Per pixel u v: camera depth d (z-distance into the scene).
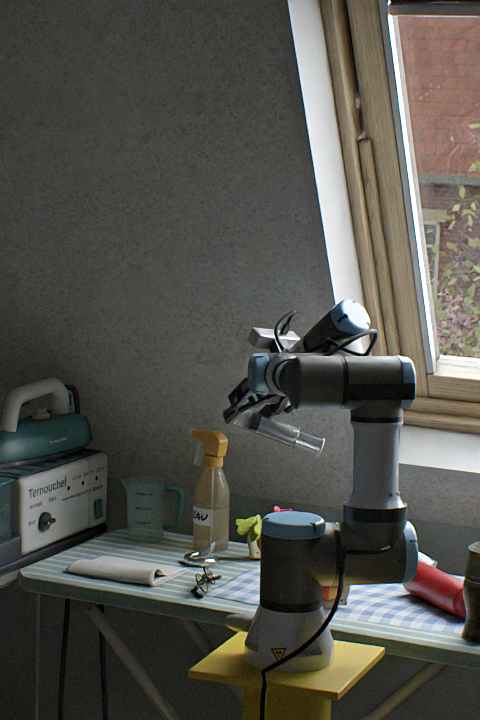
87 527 3.352
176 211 3.136
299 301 3.130
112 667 3.620
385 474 2.556
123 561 3.128
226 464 3.414
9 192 3.275
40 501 3.191
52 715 3.699
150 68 2.997
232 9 2.869
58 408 3.375
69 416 3.356
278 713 2.556
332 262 3.065
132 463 3.519
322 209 3.007
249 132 2.982
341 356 2.768
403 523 2.568
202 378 3.322
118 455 3.524
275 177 3.009
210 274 3.181
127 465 3.528
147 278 3.247
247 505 3.438
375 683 3.366
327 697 2.460
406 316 3.234
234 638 2.678
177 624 3.540
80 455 3.339
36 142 3.185
